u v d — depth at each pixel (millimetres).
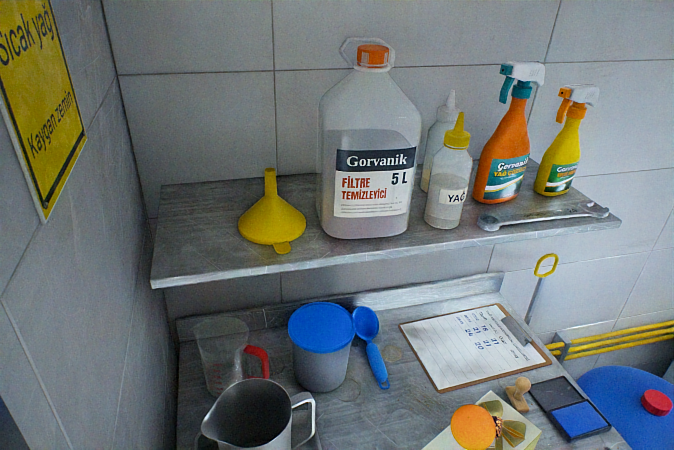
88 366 491
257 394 849
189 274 696
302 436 884
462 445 826
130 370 677
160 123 873
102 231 606
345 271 1189
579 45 1013
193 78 845
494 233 824
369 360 1095
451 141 754
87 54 629
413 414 994
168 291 1082
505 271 1347
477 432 808
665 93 1146
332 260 749
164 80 834
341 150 699
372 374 1080
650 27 1034
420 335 1184
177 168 928
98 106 659
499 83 1012
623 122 1161
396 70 936
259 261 730
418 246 782
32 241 385
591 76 1063
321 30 858
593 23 993
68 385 428
